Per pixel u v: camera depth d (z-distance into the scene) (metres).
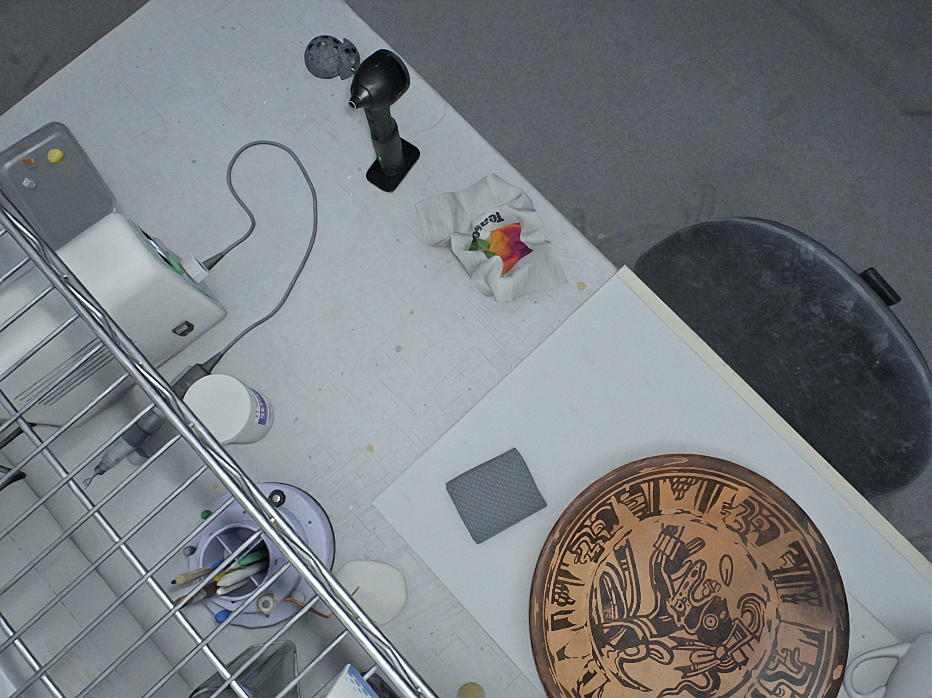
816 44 1.793
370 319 0.795
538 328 0.792
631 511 0.728
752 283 0.840
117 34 0.865
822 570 0.695
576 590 0.713
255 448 0.767
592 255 0.809
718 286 0.892
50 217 0.817
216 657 0.355
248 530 0.694
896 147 1.738
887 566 0.736
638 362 0.779
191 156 0.834
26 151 0.831
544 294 0.800
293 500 0.712
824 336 0.804
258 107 0.846
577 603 0.713
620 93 1.768
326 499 0.757
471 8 1.816
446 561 0.738
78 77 0.854
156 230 0.816
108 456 0.724
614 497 0.716
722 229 0.813
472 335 0.791
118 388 0.746
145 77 0.854
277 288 0.802
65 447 0.768
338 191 0.825
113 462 0.726
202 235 0.815
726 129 1.748
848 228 1.698
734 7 1.814
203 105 0.846
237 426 0.672
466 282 0.803
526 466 0.748
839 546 0.740
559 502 0.750
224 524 0.680
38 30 1.808
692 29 1.802
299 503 0.711
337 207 0.821
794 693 0.682
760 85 1.771
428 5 1.818
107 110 0.846
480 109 1.761
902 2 1.816
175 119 0.843
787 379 0.912
